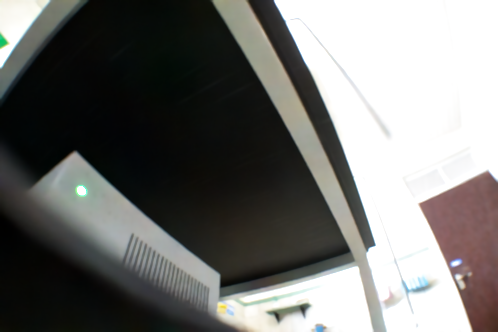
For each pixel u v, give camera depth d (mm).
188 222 794
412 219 2722
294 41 448
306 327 2566
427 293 2126
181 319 98
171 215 774
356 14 2271
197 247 882
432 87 2722
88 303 93
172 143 608
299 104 496
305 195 719
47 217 65
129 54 469
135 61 479
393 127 3107
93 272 74
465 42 2097
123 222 386
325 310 2591
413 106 2903
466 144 2852
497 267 1846
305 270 953
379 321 697
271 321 2813
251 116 564
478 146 2727
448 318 1858
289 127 529
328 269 909
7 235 63
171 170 661
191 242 863
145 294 87
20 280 86
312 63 2628
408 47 2443
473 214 2313
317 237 846
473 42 1956
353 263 881
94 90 514
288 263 951
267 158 637
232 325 125
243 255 912
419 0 2104
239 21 398
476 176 2534
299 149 565
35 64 462
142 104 541
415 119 3019
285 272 989
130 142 605
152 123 572
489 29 1616
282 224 799
